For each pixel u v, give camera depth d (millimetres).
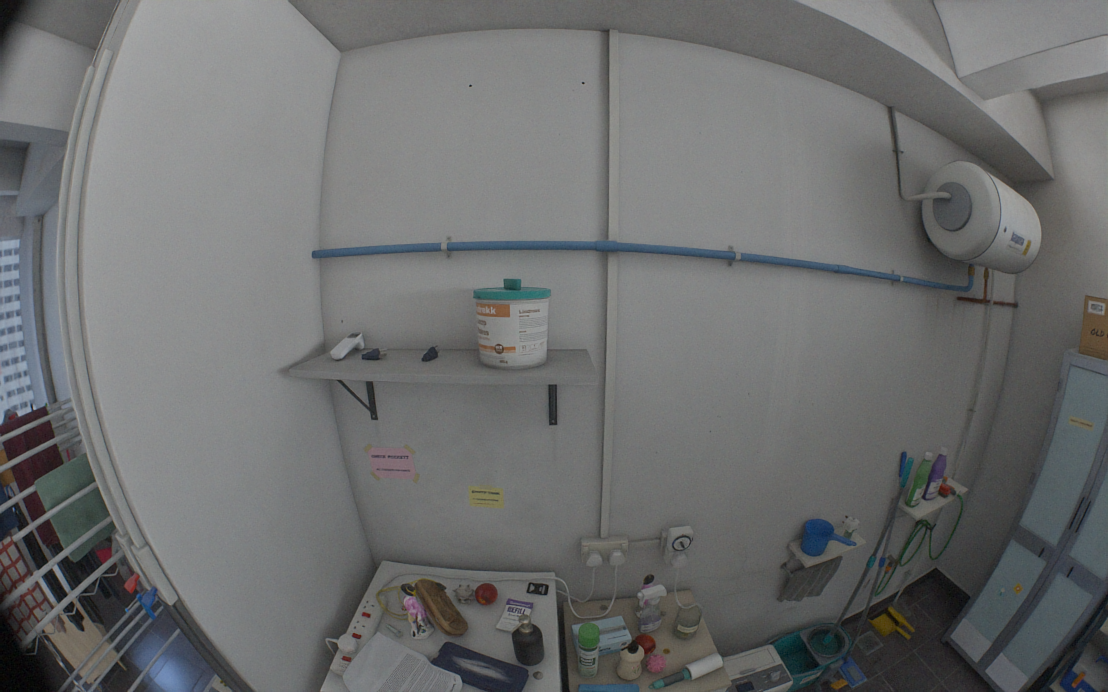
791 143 922
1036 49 277
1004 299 1139
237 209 507
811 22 629
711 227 940
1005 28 350
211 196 426
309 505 723
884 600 1379
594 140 878
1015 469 1035
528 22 776
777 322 1001
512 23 775
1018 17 279
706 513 1083
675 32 805
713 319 980
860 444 1118
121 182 211
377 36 725
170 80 245
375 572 995
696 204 927
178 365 370
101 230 190
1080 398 550
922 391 1125
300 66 595
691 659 810
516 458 990
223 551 389
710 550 1115
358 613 701
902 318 1056
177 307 370
